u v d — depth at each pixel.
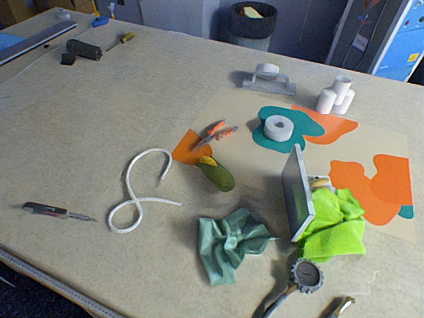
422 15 1.778
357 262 0.663
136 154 0.893
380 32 1.862
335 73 1.267
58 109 1.044
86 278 0.625
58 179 0.817
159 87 1.159
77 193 0.785
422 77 2.530
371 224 0.733
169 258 0.661
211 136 0.940
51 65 1.265
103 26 1.570
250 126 0.997
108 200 0.770
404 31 1.826
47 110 1.039
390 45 1.863
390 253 0.680
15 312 1.307
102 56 1.331
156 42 1.445
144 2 2.697
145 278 0.628
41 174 0.829
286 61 1.334
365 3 1.781
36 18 1.628
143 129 0.977
